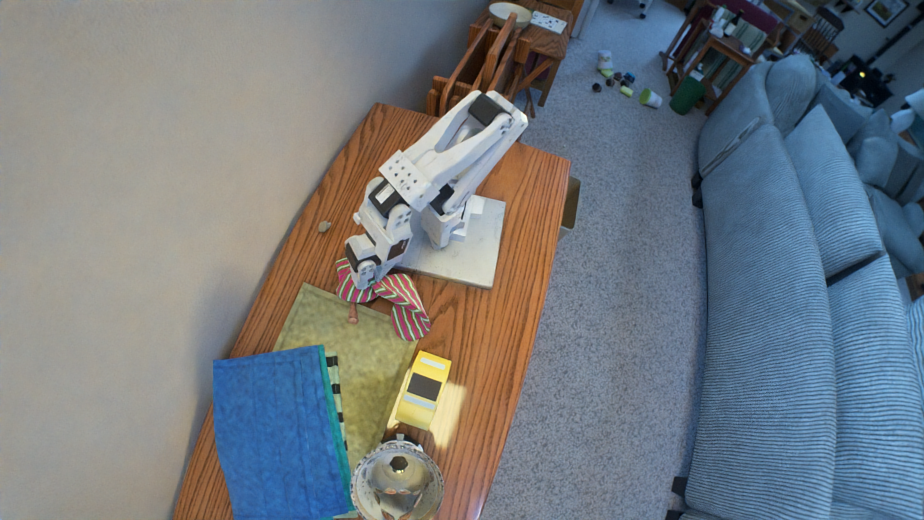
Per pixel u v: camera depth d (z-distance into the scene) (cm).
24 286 13.0
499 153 33.0
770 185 98.6
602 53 191.9
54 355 16.0
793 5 156.7
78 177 15.7
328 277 47.5
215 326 39.3
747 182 113.6
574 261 142.0
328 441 37.1
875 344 48.1
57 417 16.2
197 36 21.3
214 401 35.9
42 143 12.1
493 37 86.0
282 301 45.5
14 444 12.1
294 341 43.1
